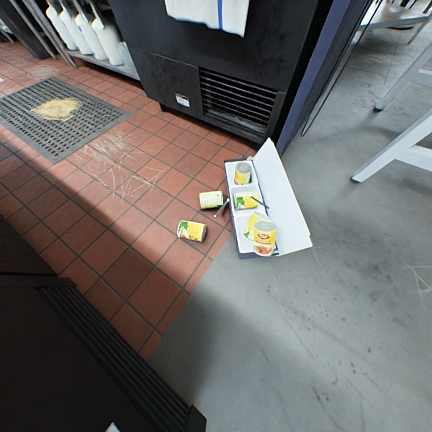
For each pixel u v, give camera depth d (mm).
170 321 506
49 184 774
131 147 896
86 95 1156
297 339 482
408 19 1375
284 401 421
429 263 584
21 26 1294
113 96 1157
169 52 665
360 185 756
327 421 403
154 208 705
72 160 851
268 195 621
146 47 708
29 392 213
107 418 242
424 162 558
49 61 1455
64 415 215
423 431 394
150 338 486
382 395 424
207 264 589
